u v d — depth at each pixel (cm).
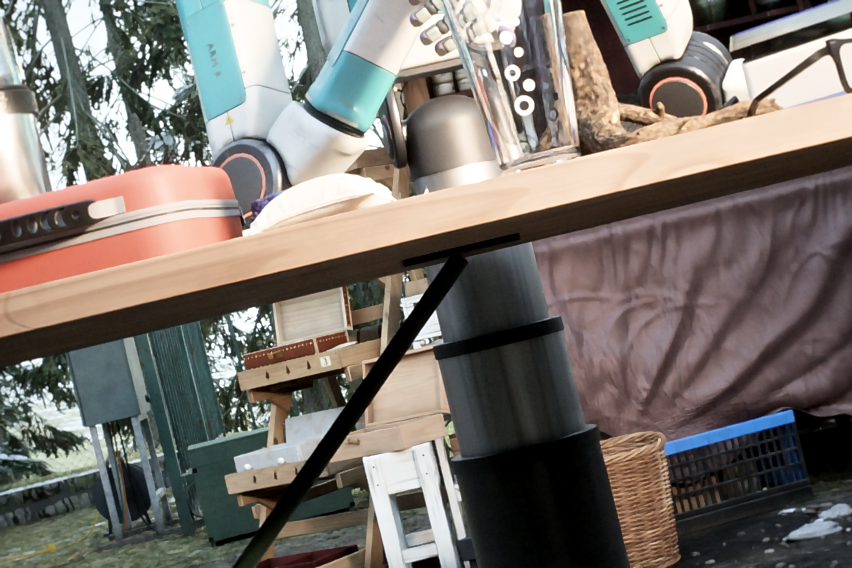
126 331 167.8
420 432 455.6
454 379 197.8
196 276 120.7
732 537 445.5
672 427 475.3
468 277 196.2
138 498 912.0
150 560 732.2
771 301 480.0
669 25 207.3
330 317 521.9
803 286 480.5
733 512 470.6
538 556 193.8
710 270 478.6
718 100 209.8
